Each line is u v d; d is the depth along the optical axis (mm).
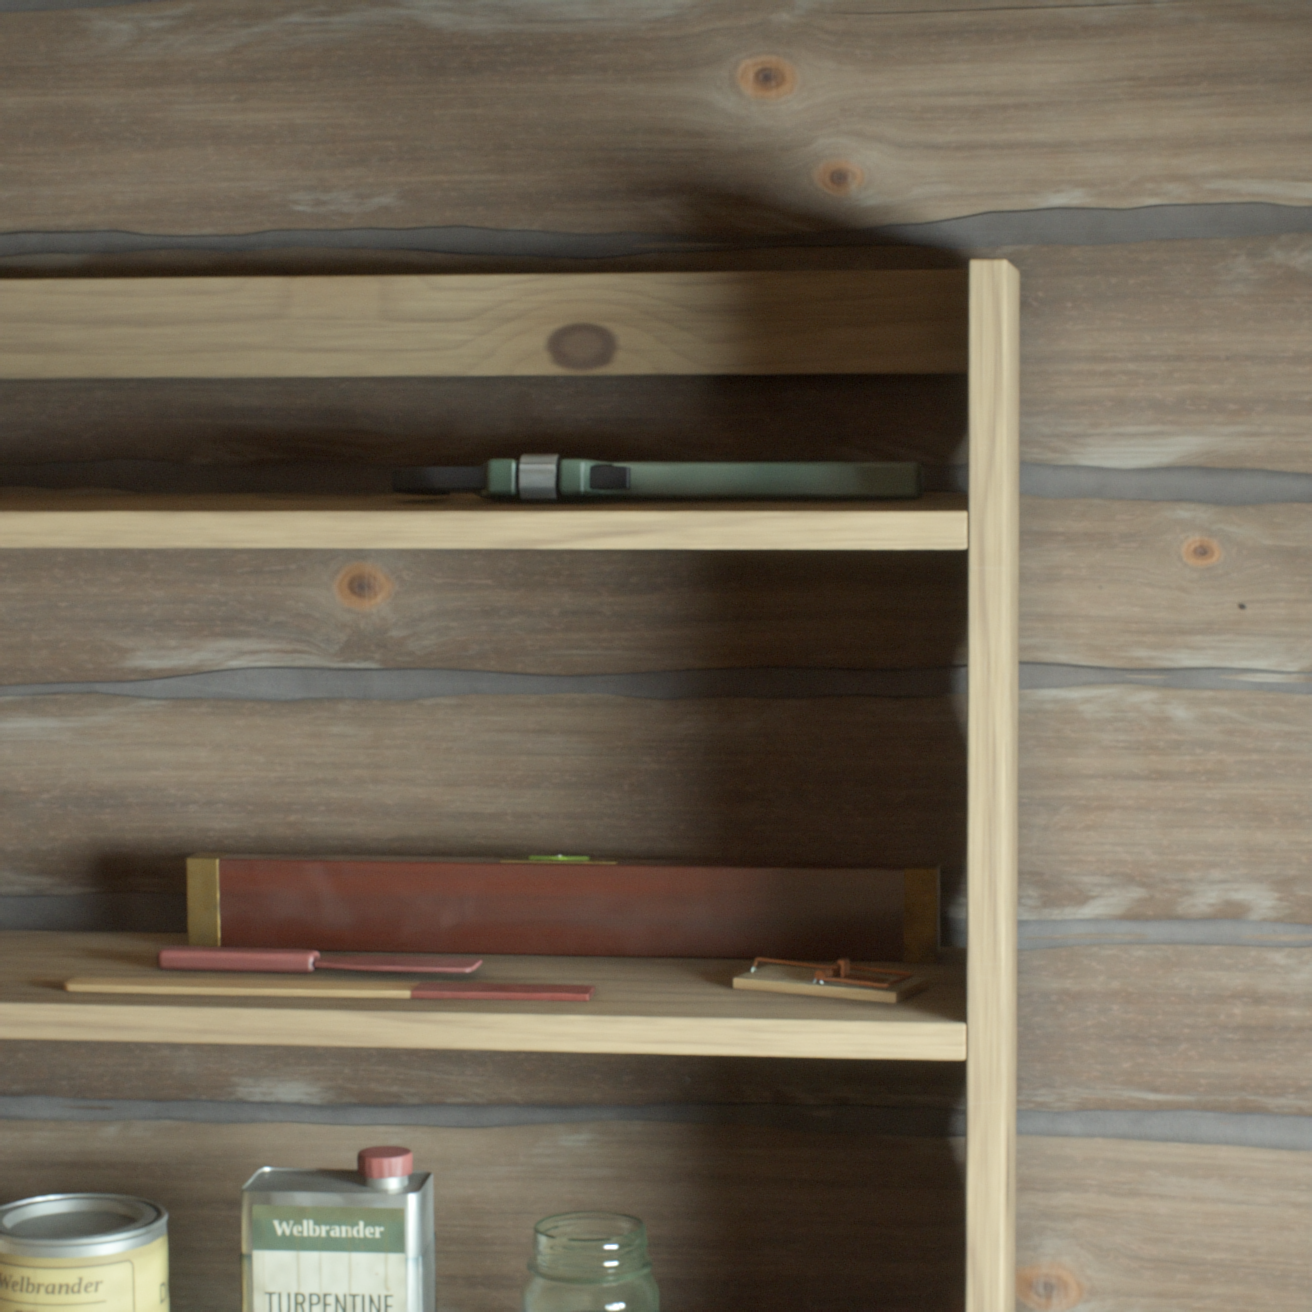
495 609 2019
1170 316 1947
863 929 1927
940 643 1989
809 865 1936
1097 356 1953
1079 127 1944
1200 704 1975
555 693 2032
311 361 1981
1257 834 1969
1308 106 1924
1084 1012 1992
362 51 2002
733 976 1887
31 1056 2088
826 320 1936
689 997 1826
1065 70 1942
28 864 2082
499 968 1917
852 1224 2025
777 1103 2031
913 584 1983
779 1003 1807
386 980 1882
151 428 2045
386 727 2041
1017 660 1944
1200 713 1974
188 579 2045
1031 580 1974
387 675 2042
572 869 1948
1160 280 1949
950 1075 2008
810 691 2007
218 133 2017
